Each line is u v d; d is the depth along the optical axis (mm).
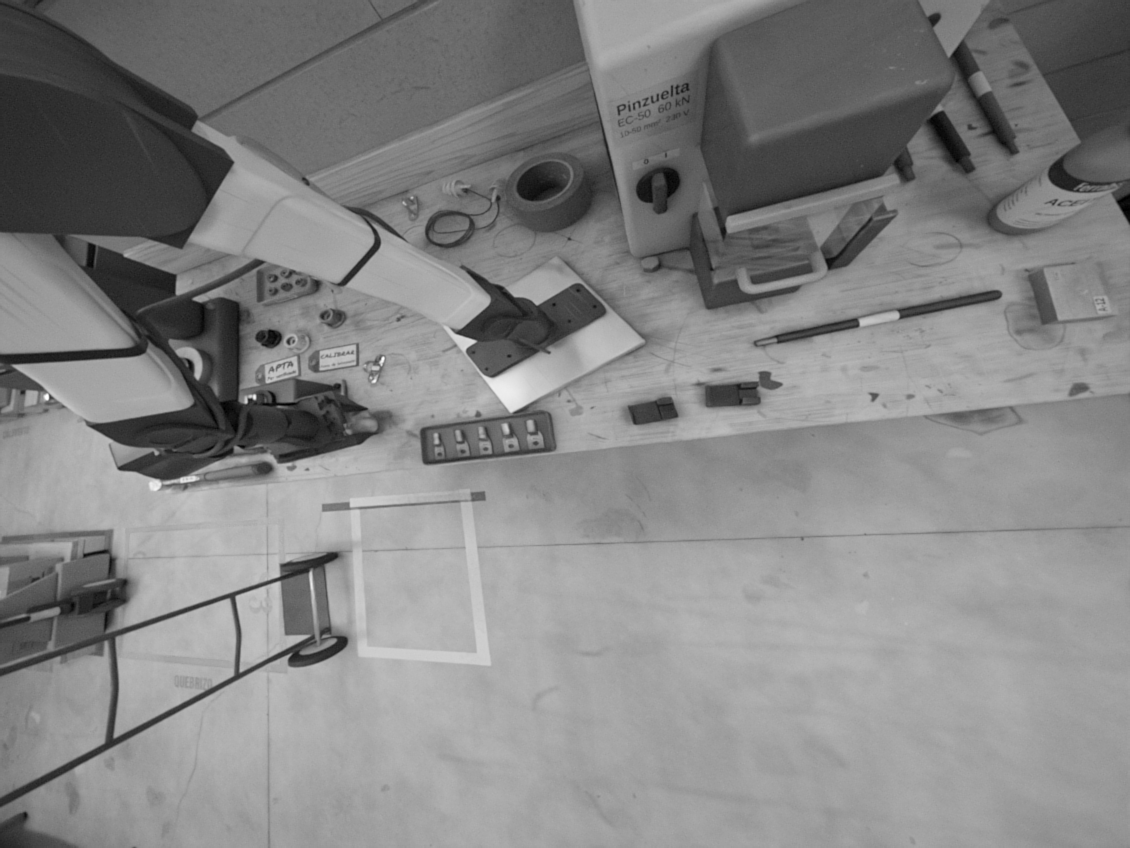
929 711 944
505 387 485
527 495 1359
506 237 539
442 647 1369
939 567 981
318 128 505
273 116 482
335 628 1523
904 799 933
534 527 1333
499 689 1282
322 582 1568
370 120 501
